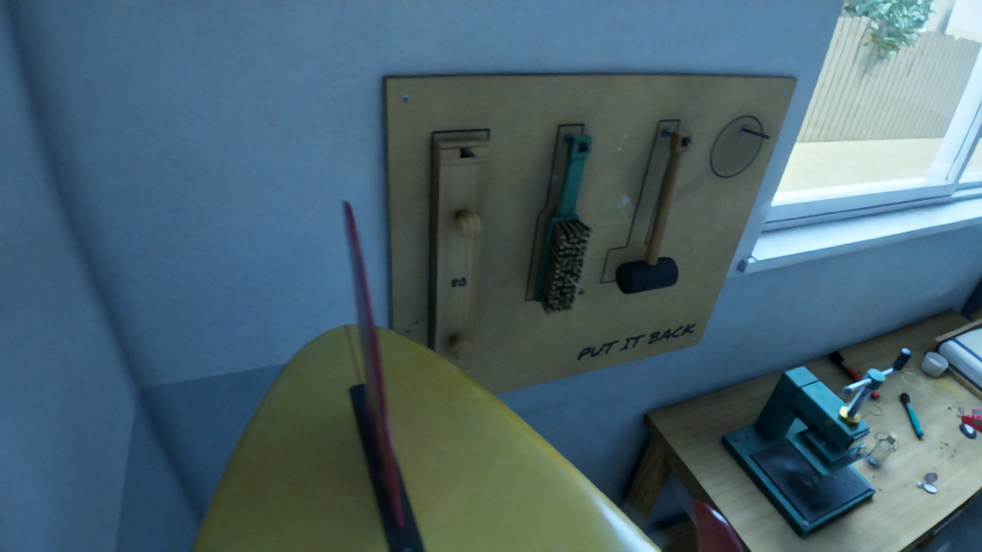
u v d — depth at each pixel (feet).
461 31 2.099
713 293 3.685
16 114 1.520
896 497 3.716
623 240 3.051
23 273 1.482
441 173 2.290
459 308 2.753
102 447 1.879
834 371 4.910
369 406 1.474
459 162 2.294
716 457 3.990
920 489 3.777
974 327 5.364
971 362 4.742
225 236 2.205
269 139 2.055
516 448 1.588
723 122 2.831
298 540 1.279
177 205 2.056
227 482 1.424
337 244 2.427
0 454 1.184
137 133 1.852
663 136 2.722
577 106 2.443
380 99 2.132
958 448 4.135
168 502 2.552
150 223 2.051
